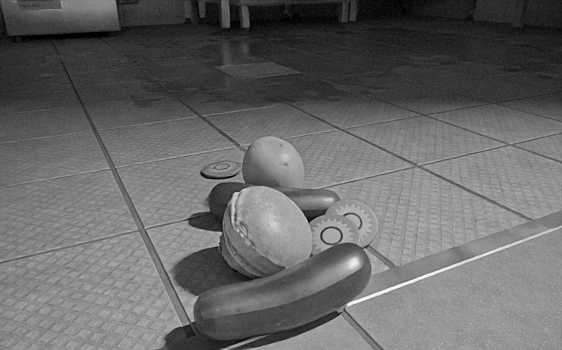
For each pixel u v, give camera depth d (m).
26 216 0.534
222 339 0.334
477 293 0.403
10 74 1.308
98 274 0.430
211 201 0.497
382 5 3.285
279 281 0.347
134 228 0.508
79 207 0.555
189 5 2.599
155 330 0.362
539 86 1.149
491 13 2.731
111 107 0.976
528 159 0.695
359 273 0.359
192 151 0.730
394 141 0.772
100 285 0.415
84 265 0.443
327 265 0.356
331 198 0.495
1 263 0.450
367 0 3.213
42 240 0.486
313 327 0.364
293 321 0.341
